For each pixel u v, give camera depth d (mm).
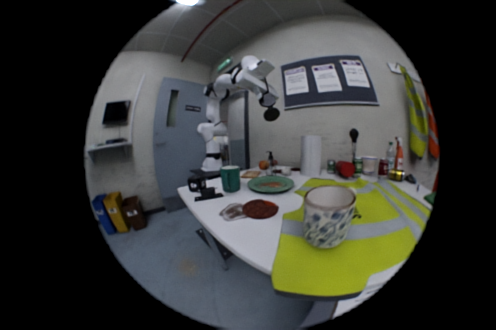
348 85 477
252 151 1072
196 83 1244
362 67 347
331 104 604
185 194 325
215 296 188
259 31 773
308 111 715
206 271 392
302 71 654
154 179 962
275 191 345
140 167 780
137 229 417
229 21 507
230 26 609
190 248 579
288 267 91
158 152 951
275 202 302
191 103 1262
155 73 675
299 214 226
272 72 829
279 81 807
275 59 781
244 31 753
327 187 173
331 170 553
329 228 102
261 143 998
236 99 2931
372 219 127
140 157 782
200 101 1379
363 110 466
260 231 182
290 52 677
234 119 3047
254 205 279
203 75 1415
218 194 351
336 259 81
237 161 3139
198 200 287
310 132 731
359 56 316
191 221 979
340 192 154
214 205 277
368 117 452
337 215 97
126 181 561
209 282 298
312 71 608
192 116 1316
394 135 327
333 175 520
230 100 3097
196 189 349
